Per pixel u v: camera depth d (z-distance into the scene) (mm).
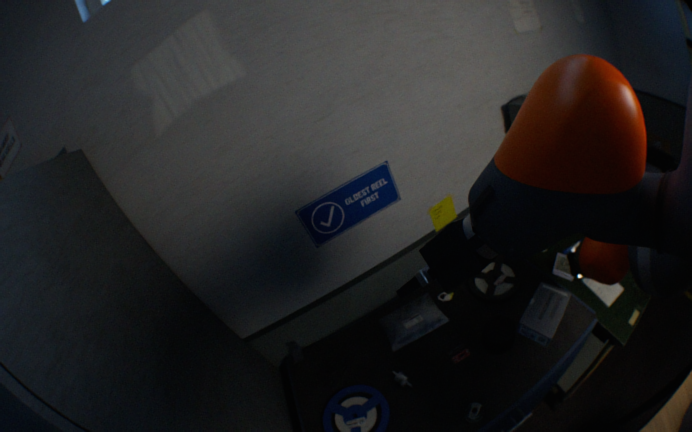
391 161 624
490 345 502
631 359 630
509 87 607
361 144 585
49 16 191
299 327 787
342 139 568
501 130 669
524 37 532
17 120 276
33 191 228
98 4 281
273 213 603
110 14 280
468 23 489
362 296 798
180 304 536
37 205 233
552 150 132
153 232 537
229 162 524
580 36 556
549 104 127
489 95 605
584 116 101
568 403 768
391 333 705
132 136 432
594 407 638
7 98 228
